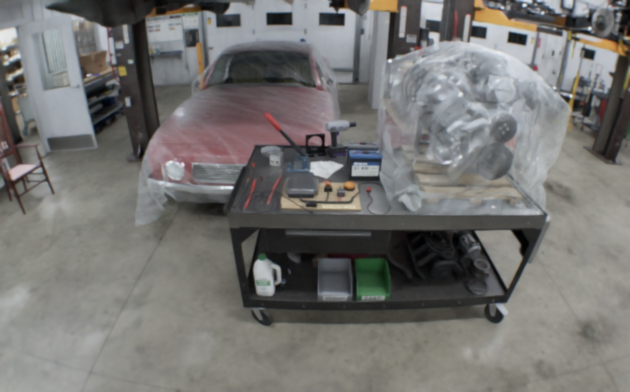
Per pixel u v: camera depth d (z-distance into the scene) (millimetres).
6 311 1856
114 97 5844
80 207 3139
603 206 3283
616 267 2369
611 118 4531
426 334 1978
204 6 4159
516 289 2270
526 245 1761
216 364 1775
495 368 1713
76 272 2321
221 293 2271
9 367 1479
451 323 2043
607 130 4647
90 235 2746
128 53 3527
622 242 2672
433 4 6894
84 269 2361
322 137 2176
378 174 1891
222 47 7497
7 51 6339
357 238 1651
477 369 1722
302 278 2100
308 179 1816
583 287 2213
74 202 3218
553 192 3566
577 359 1665
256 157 2158
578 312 2002
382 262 2104
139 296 2183
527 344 1833
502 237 2835
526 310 2083
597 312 1971
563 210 3218
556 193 3546
